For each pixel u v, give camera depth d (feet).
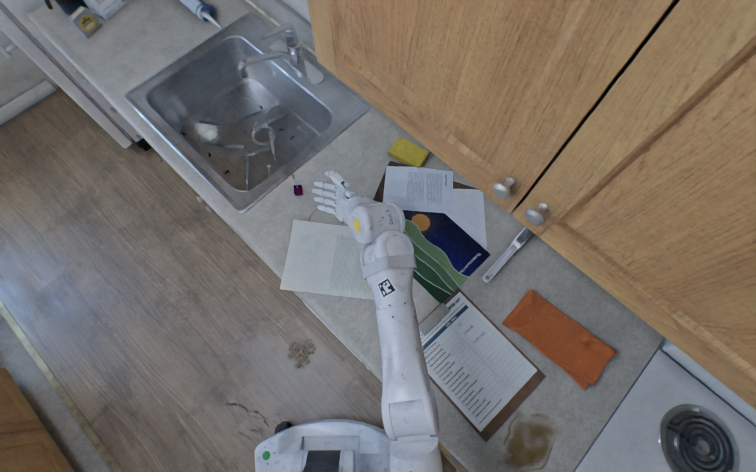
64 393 6.018
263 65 4.760
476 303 3.558
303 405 6.001
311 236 3.770
